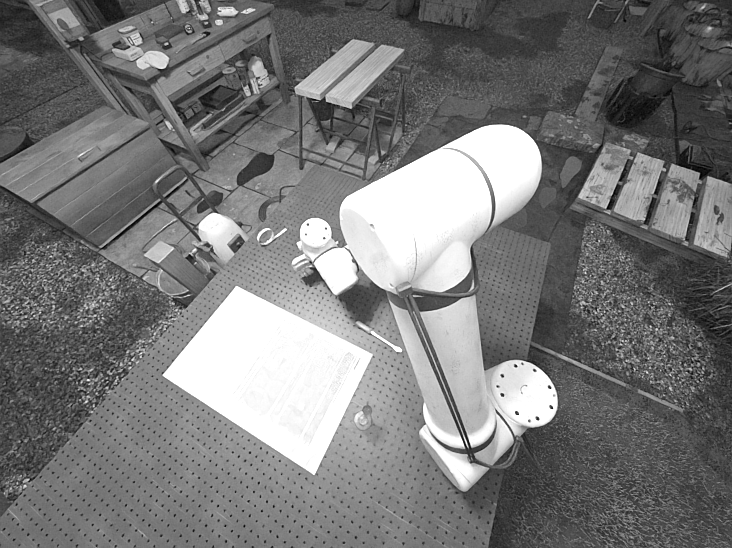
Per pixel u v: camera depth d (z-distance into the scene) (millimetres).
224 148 2861
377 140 2384
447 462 590
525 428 643
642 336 1796
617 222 2209
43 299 2002
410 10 4479
